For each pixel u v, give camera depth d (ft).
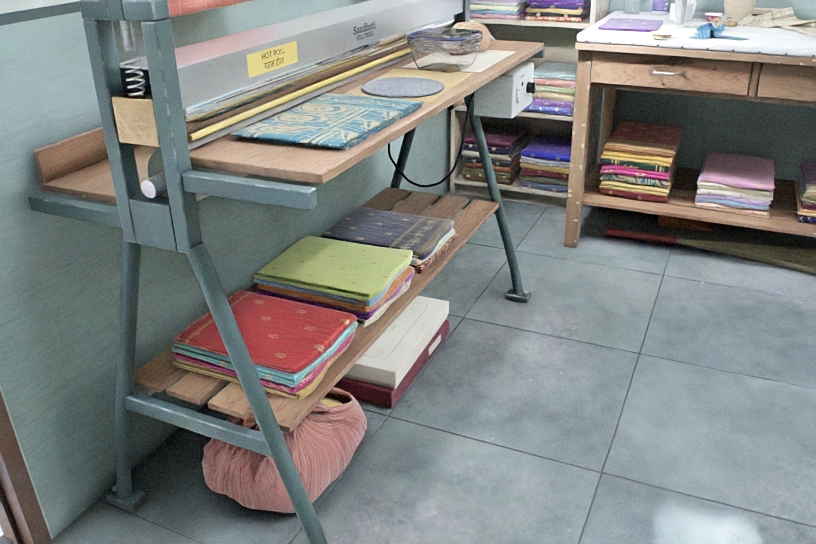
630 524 5.095
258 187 3.546
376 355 6.471
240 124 4.389
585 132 8.607
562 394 6.514
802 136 9.625
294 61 4.541
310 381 4.669
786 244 9.254
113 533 5.113
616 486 5.444
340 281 5.464
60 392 4.932
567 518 5.170
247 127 4.123
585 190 9.443
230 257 6.478
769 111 9.677
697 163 10.377
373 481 5.571
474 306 8.000
